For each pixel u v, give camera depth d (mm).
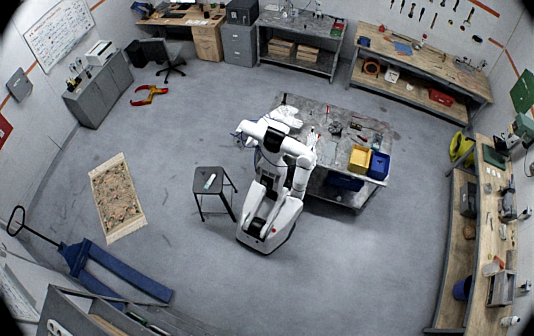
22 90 2144
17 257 1633
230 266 2650
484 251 1771
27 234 2636
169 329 1510
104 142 3409
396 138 3444
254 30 3599
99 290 2338
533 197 1696
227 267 2644
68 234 2712
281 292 2521
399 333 2233
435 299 2383
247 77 3972
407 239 2763
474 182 2834
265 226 2392
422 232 2795
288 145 1686
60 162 3245
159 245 2732
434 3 2597
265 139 1763
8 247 1755
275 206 2434
